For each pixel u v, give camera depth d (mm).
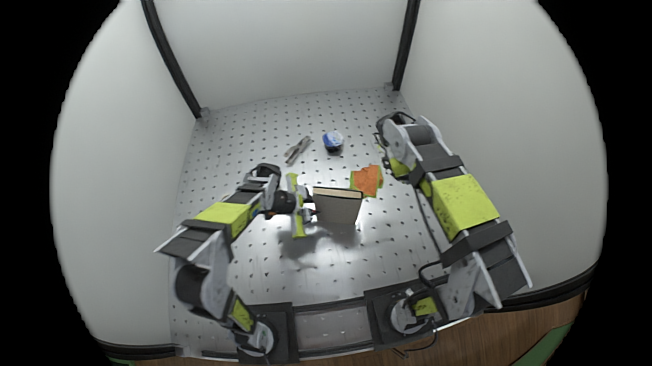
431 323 535
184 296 228
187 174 827
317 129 925
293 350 511
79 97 249
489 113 496
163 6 479
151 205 606
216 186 797
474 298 203
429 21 632
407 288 578
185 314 564
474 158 601
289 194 552
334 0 652
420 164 280
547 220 339
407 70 919
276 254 674
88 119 312
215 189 790
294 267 654
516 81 366
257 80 926
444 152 302
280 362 492
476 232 203
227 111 1005
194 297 227
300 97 1034
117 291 361
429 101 802
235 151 877
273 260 665
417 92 881
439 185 256
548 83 269
